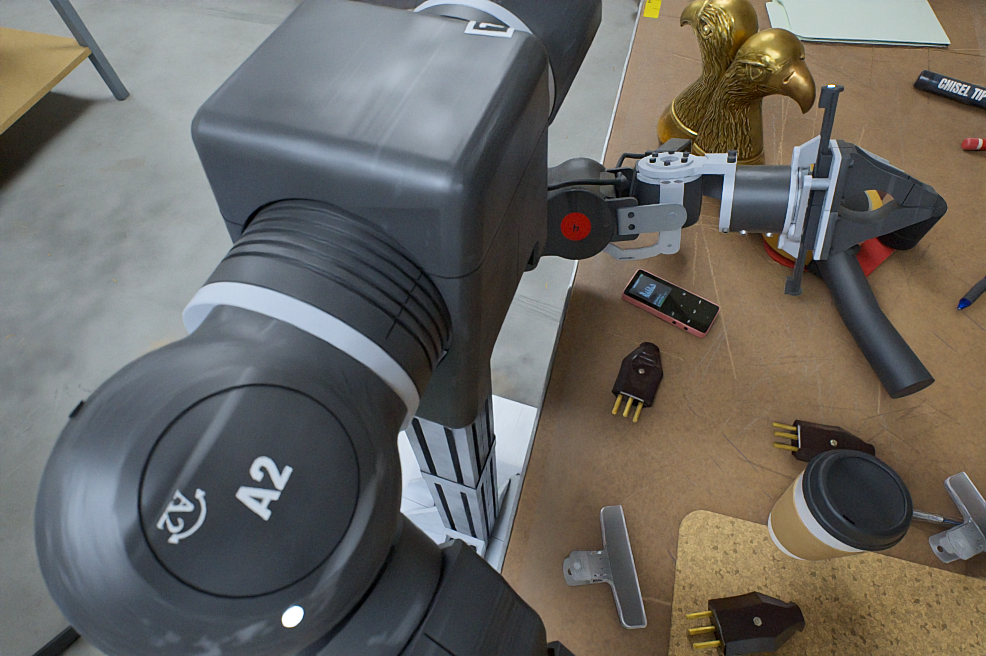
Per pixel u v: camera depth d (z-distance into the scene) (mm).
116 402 153
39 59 1999
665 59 797
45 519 143
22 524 1350
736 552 442
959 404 510
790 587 428
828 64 785
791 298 575
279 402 171
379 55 223
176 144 2076
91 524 141
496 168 204
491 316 266
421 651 190
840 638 409
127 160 2033
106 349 1608
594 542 451
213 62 2348
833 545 370
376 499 179
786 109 735
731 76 568
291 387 174
